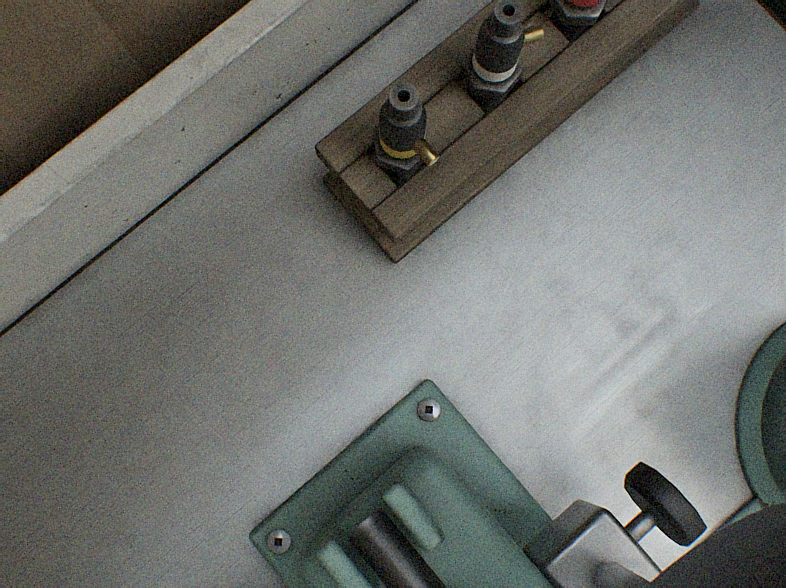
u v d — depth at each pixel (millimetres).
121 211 515
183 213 547
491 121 482
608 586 374
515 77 464
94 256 540
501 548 387
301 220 547
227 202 548
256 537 502
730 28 572
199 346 533
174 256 542
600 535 402
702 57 568
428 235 540
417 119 412
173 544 515
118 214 515
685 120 561
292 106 559
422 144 431
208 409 527
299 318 537
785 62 569
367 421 528
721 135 560
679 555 518
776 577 244
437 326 538
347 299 539
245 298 539
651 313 541
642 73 566
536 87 485
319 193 550
